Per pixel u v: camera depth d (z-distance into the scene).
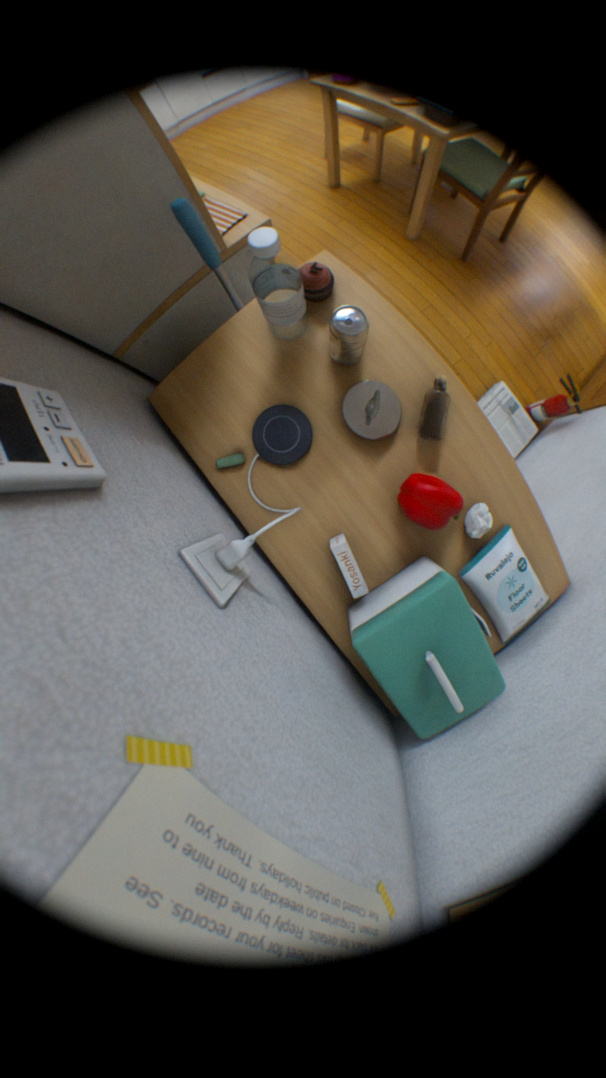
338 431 0.438
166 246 0.344
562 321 0.871
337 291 0.407
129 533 0.253
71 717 0.111
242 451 0.474
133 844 0.080
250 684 0.248
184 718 0.167
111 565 0.209
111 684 0.144
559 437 0.797
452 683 0.322
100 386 0.394
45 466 0.182
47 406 0.220
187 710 0.174
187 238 0.351
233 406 0.469
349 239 1.096
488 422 0.379
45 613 0.138
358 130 0.901
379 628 0.339
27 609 0.129
